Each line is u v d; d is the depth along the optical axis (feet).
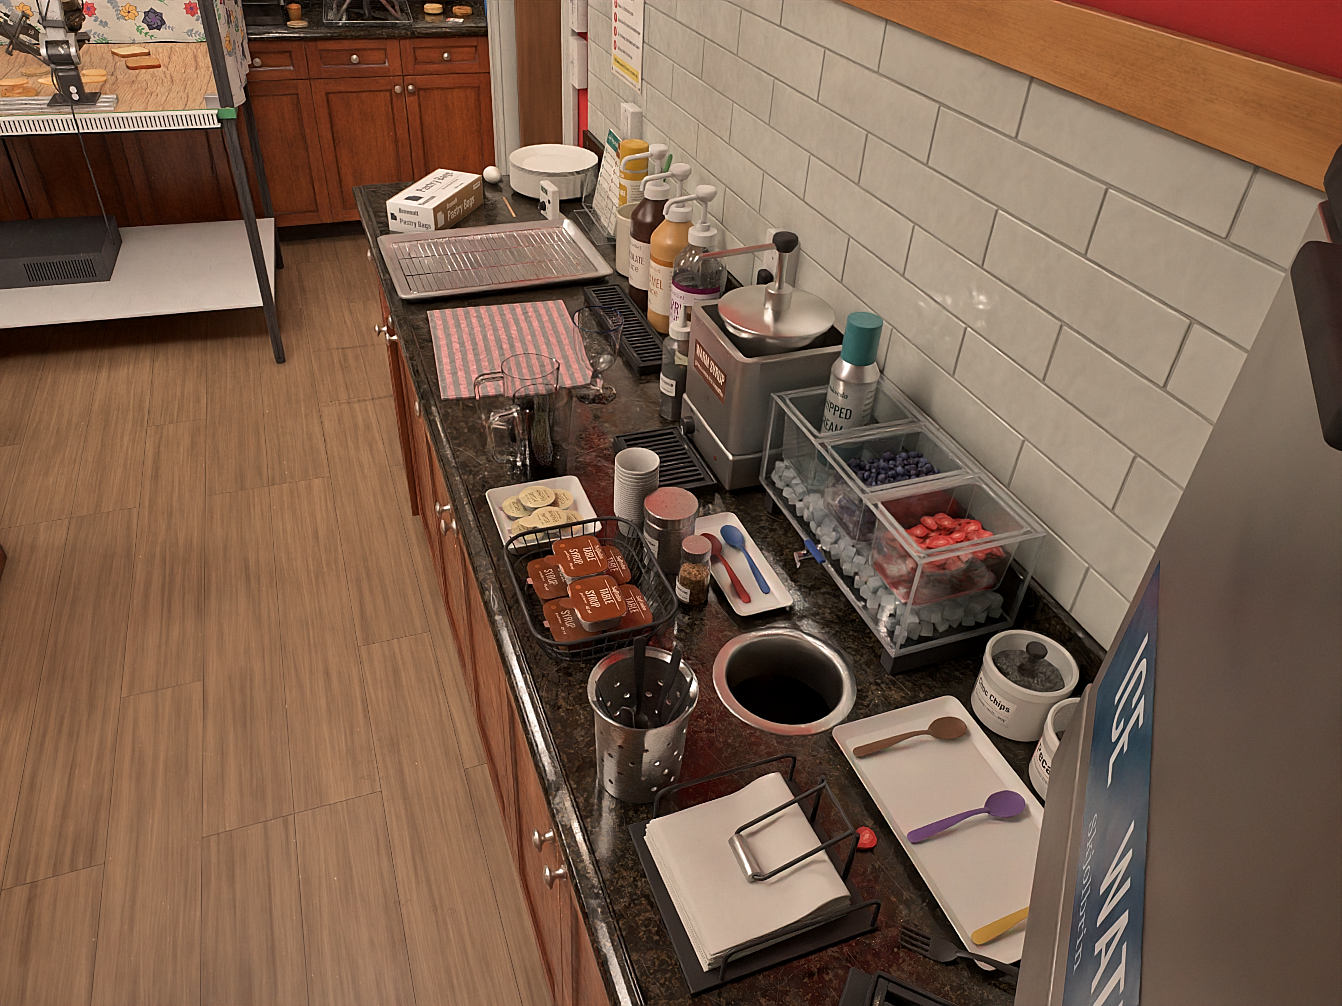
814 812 3.273
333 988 5.693
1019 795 3.402
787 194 5.311
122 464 9.746
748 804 3.240
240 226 12.909
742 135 5.707
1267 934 0.757
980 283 3.912
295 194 13.841
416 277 6.691
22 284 11.116
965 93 3.797
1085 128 3.262
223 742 7.069
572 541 4.191
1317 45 2.518
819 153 4.917
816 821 3.306
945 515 3.923
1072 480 3.619
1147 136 3.033
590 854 3.191
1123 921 1.160
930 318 4.271
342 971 5.775
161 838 6.421
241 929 5.951
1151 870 1.116
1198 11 2.821
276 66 12.816
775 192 5.440
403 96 13.565
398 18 13.166
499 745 5.819
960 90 3.822
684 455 4.981
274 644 7.874
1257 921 0.783
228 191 13.480
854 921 3.021
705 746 3.565
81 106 9.359
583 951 4.027
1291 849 0.762
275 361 11.558
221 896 6.116
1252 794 0.879
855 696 3.791
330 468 9.868
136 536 8.867
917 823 3.329
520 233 7.398
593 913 3.047
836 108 4.697
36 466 9.648
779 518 4.699
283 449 10.097
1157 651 1.429
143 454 9.902
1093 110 3.217
